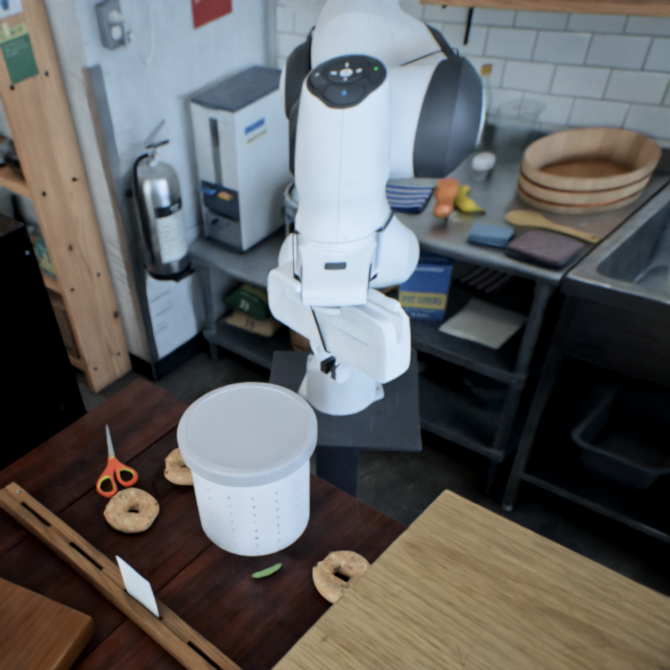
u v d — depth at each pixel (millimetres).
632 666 563
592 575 622
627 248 1934
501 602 612
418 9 2331
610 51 2046
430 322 2358
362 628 608
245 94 2495
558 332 1933
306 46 1000
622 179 1929
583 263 1836
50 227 2636
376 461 2683
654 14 1778
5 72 2289
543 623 595
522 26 2157
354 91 608
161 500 1211
